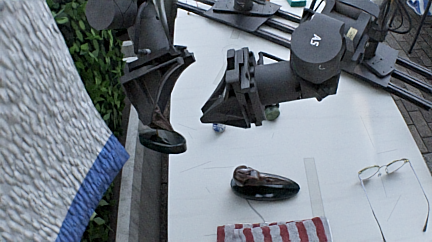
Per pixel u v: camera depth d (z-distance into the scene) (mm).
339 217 548
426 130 1546
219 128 676
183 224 556
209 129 701
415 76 1839
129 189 909
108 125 905
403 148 639
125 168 959
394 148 641
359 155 636
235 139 680
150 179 1202
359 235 520
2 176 87
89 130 138
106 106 867
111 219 841
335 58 307
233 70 379
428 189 566
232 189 586
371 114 709
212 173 626
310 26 322
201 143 676
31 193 103
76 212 131
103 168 147
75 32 737
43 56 99
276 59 456
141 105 462
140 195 1017
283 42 876
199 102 756
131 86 456
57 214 119
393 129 676
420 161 613
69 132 125
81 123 133
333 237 523
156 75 447
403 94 725
